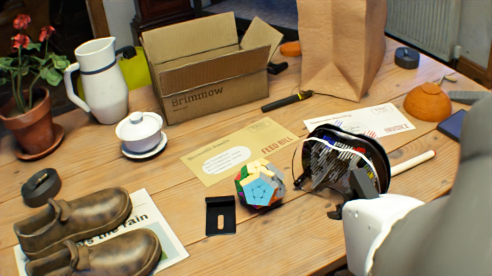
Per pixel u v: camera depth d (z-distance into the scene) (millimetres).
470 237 101
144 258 528
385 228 249
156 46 948
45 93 826
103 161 782
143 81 2098
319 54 880
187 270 552
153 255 538
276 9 1745
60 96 2686
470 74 2315
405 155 726
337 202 644
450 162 696
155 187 708
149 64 825
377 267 195
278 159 749
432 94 805
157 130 753
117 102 860
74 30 3991
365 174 337
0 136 2306
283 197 665
